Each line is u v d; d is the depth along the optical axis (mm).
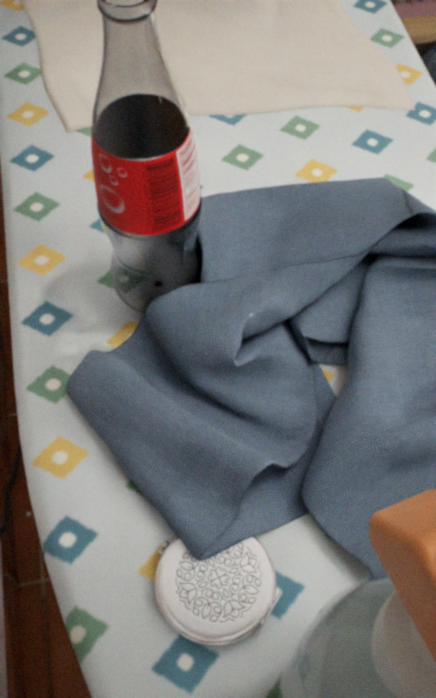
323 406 445
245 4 659
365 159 562
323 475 399
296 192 517
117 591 386
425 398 435
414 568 187
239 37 634
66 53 613
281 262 479
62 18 638
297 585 391
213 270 464
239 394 433
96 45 621
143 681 364
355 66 618
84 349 463
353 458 396
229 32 637
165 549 393
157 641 374
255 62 617
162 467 404
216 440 395
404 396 431
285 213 510
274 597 382
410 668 207
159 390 443
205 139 567
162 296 450
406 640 210
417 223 485
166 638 375
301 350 463
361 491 406
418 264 473
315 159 560
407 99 599
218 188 540
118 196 383
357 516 401
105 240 510
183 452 400
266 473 420
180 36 631
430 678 206
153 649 372
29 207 524
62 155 552
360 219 484
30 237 509
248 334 437
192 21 643
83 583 387
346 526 399
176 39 629
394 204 489
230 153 560
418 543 184
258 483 415
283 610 384
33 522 1319
